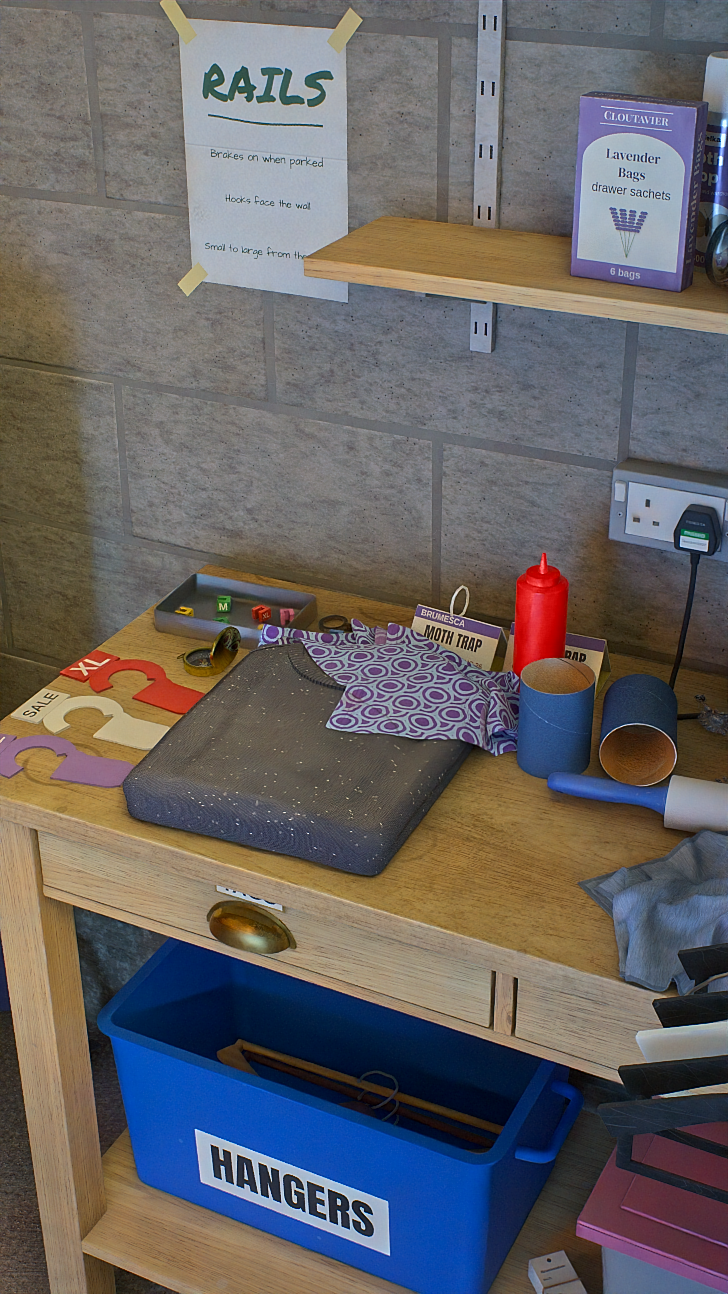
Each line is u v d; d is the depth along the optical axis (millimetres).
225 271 1981
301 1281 2004
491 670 1918
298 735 1693
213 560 2188
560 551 1944
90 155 1997
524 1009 1565
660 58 1649
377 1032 2225
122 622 2309
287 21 1810
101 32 1918
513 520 1954
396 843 1594
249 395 2045
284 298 1964
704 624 1901
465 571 2016
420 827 1649
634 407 1823
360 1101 2255
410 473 1991
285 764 1647
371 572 2081
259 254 1950
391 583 2074
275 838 1585
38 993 1875
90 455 2202
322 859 1576
